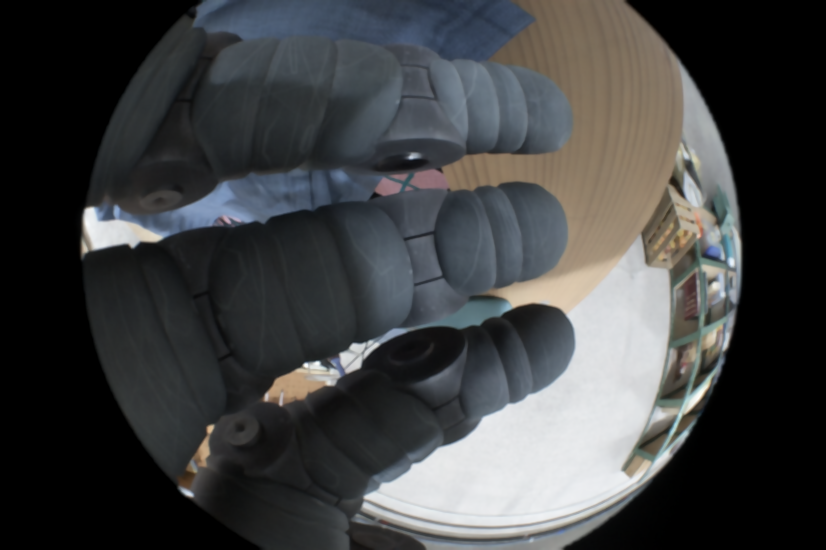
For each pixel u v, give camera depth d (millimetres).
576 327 867
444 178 61
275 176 67
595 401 619
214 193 76
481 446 770
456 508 540
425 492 678
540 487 442
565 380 772
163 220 64
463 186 63
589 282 92
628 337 673
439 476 731
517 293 135
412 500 653
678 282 461
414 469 796
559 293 117
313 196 74
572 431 595
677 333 398
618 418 456
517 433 738
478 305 149
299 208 78
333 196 80
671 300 533
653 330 571
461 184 62
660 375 379
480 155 50
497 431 786
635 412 386
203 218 115
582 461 420
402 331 844
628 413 424
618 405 510
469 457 754
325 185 69
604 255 67
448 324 153
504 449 713
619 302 786
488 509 463
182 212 83
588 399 650
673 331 437
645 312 656
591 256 72
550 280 104
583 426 575
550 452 583
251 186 71
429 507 590
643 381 468
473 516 444
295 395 593
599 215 51
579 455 465
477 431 825
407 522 514
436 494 652
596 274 83
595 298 873
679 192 350
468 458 752
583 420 597
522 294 135
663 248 526
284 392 552
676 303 490
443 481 703
